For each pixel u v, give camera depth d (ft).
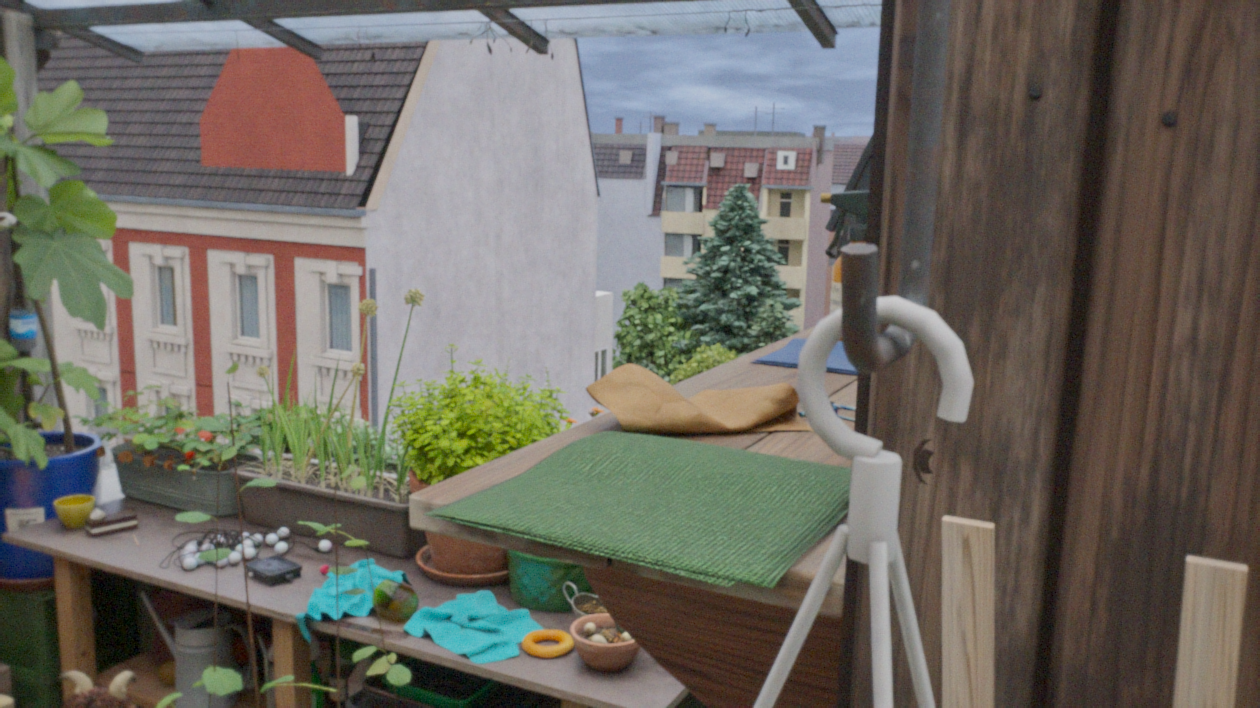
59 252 9.684
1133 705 1.696
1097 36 1.631
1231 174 1.528
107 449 12.375
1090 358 1.672
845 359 4.015
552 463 2.577
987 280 1.701
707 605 2.633
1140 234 1.601
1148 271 1.600
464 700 8.277
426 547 9.282
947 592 1.649
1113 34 1.624
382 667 4.553
